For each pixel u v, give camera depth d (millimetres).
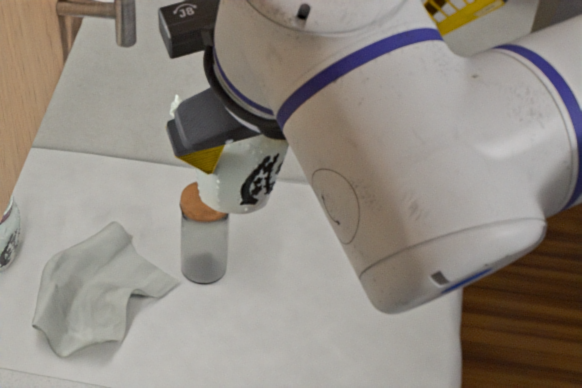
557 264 2321
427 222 541
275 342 1124
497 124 554
